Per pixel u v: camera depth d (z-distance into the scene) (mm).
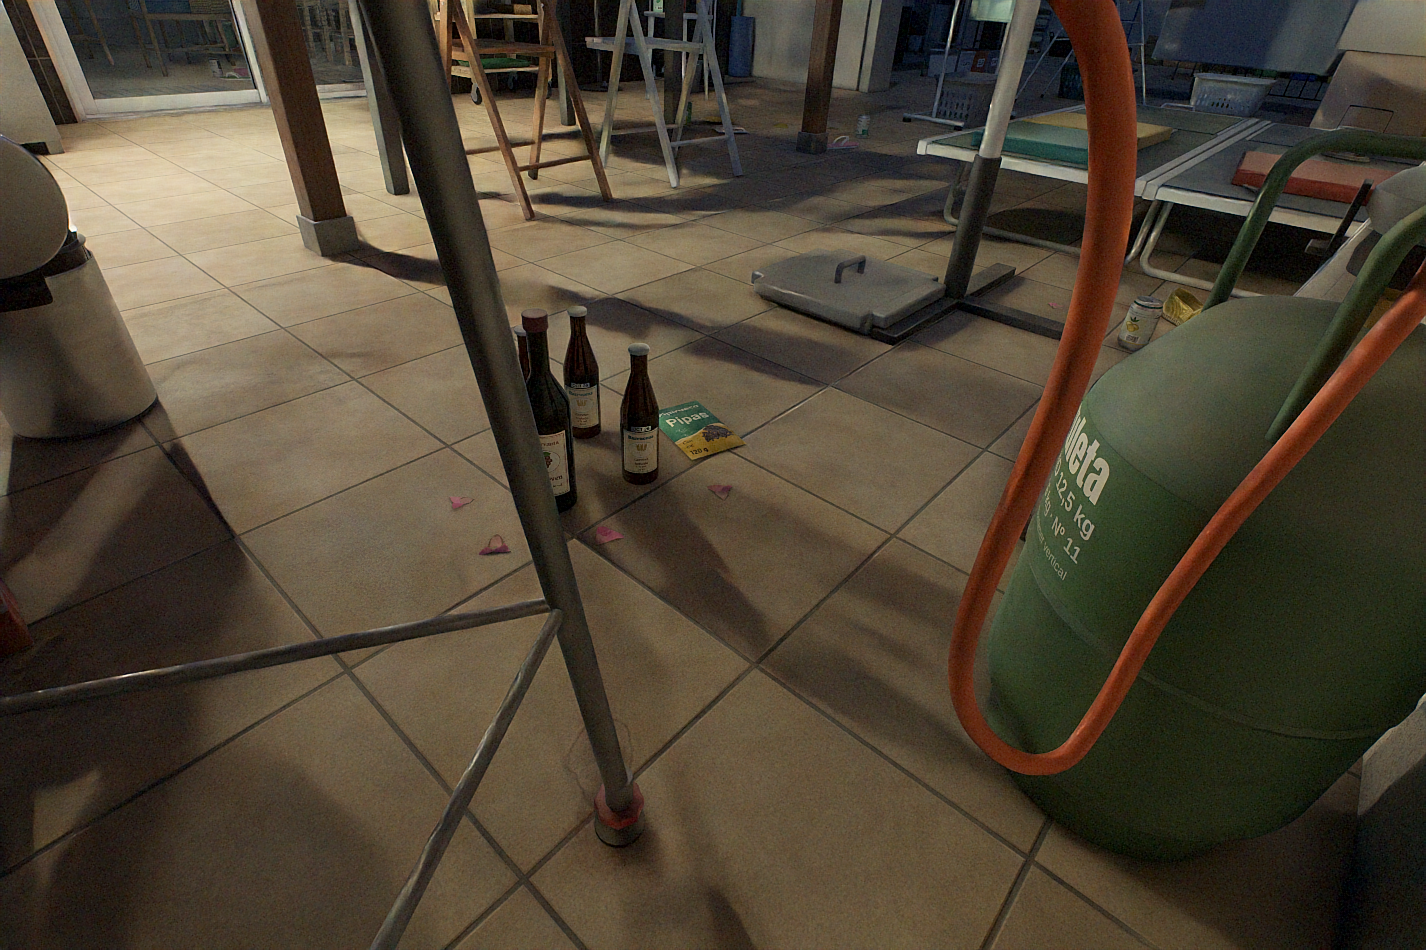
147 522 974
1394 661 445
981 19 4442
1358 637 437
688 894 608
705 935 583
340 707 746
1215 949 589
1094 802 616
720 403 1326
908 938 587
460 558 944
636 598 898
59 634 807
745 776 703
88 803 647
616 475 1119
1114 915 609
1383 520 410
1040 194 2910
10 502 995
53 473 1056
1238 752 515
